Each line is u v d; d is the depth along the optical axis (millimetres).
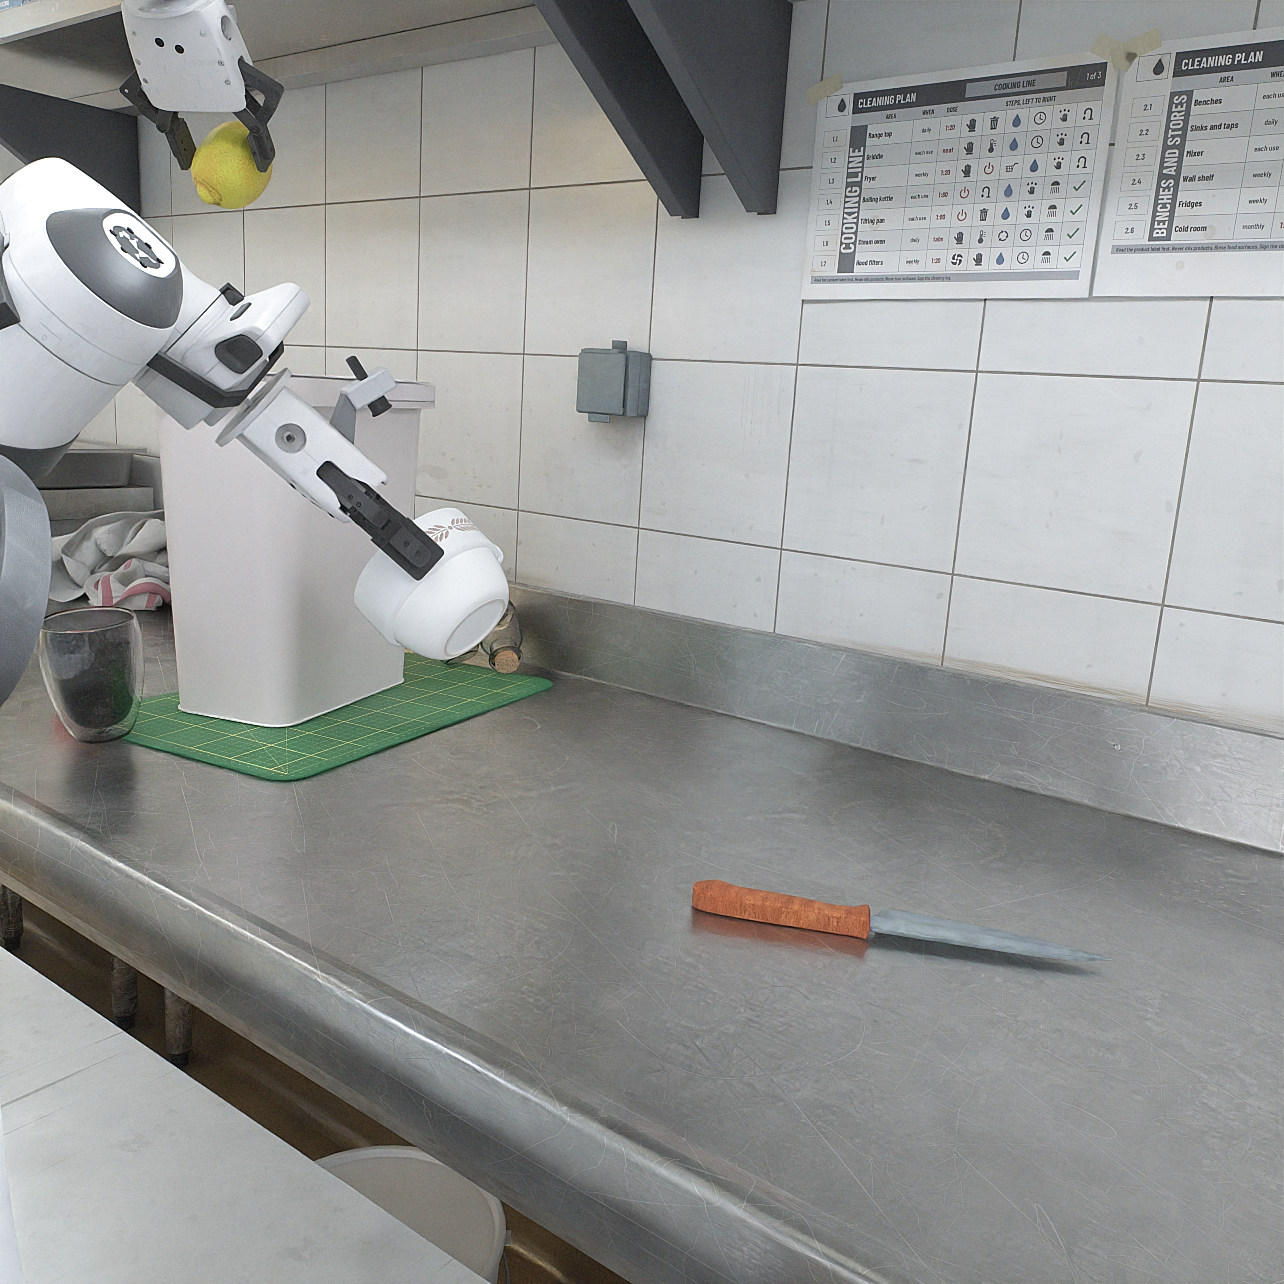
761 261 1228
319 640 1150
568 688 1356
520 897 792
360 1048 641
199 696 1146
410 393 1208
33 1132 609
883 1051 630
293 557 1091
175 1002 2027
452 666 1415
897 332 1146
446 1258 539
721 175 1244
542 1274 1633
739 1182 507
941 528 1146
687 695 1315
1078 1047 646
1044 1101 593
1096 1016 681
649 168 1197
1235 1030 675
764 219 1219
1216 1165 550
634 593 1394
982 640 1136
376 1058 633
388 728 1148
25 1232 539
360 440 1155
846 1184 520
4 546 393
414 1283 523
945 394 1125
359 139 1578
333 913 751
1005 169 1059
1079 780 1056
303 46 1525
